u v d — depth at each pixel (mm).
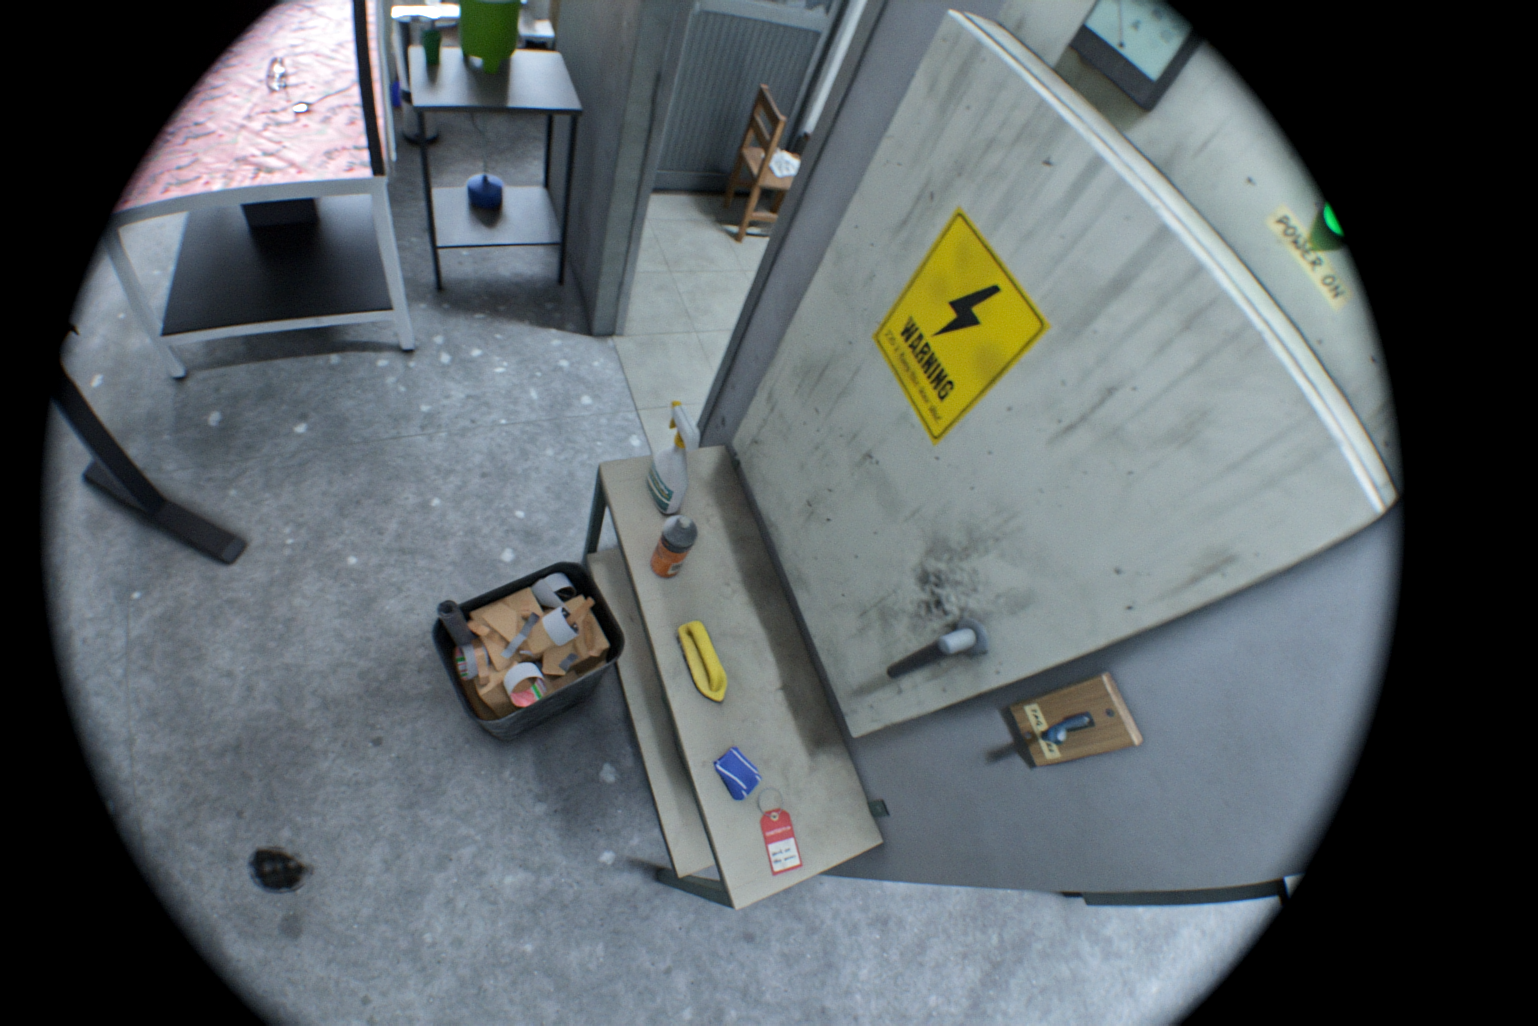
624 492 1318
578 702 1715
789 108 2937
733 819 1054
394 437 2025
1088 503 448
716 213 3159
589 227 2270
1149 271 370
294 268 1969
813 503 819
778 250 1085
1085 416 437
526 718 1428
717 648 1203
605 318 2429
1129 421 406
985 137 464
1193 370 357
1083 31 398
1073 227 414
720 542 1324
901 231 577
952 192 509
